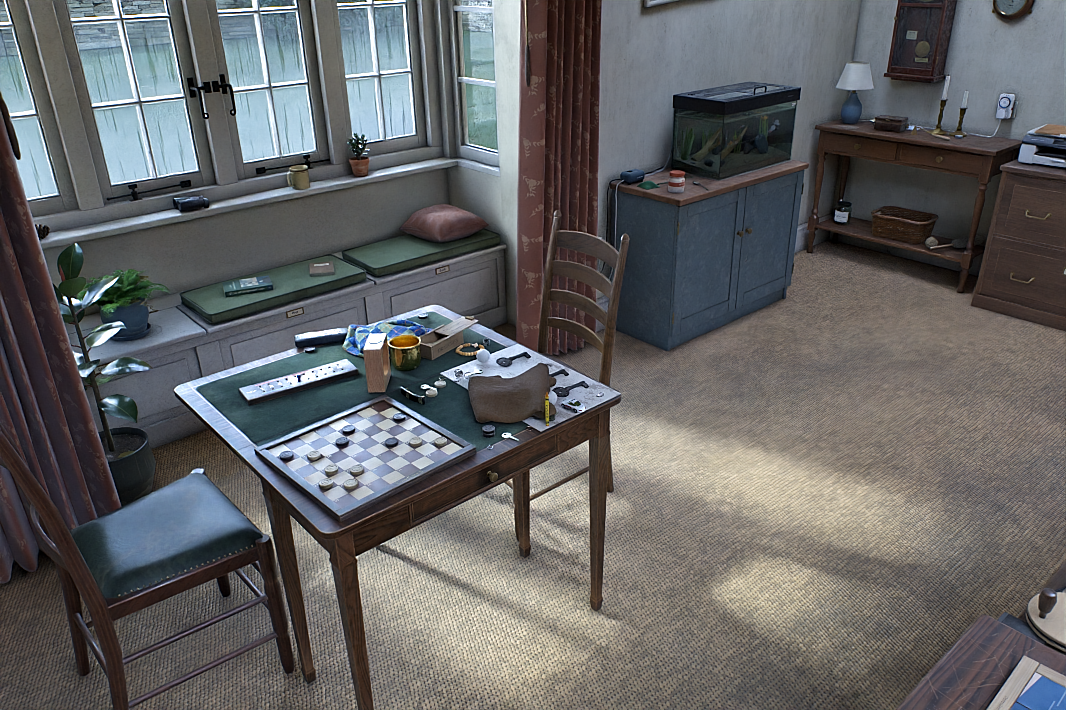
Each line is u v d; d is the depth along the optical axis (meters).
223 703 2.166
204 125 3.547
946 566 2.599
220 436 1.991
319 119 3.882
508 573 2.603
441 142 4.318
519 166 3.528
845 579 2.553
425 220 3.986
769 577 2.567
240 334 3.408
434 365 2.309
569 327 2.919
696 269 3.943
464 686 2.204
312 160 3.924
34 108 3.128
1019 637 1.210
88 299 2.714
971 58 4.572
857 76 4.816
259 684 2.221
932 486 2.985
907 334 4.160
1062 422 3.370
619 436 3.329
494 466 1.941
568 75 3.420
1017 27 4.360
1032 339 4.084
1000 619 1.318
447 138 4.282
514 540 2.749
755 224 4.153
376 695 2.181
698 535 2.757
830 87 5.004
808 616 2.414
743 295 4.278
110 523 2.103
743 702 2.142
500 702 2.155
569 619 2.419
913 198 5.052
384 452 1.888
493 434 1.960
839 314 4.401
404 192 4.242
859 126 4.900
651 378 3.776
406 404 2.111
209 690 2.205
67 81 3.123
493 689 2.193
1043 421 3.380
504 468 1.967
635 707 2.133
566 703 2.148
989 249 4.326
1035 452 3.174
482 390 2.103
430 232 3.947
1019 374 3.753
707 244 3.937
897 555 2.650
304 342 2.426
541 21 3.233
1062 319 4.154
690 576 2.577
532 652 2.307
